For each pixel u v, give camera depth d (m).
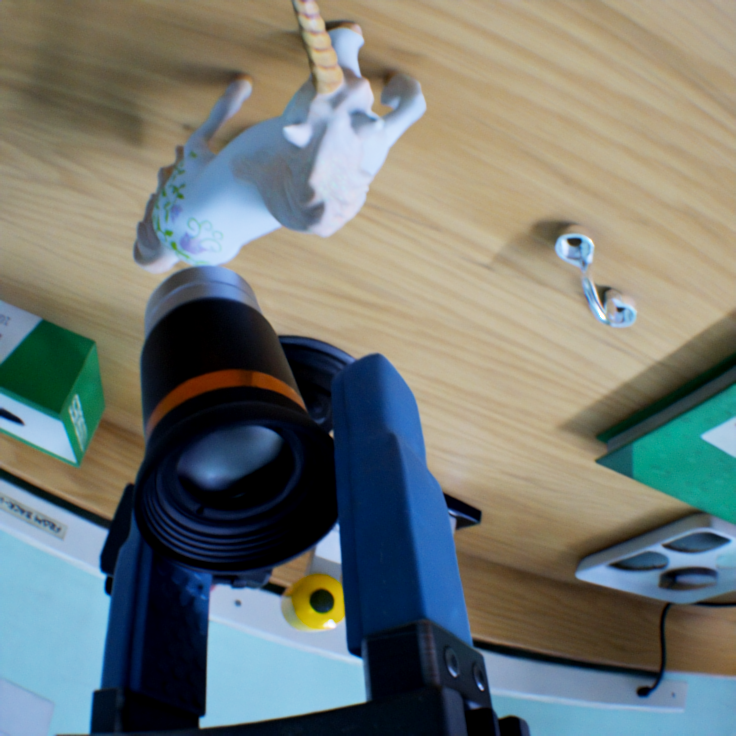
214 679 0.473
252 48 0.192
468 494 0.456
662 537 0.424
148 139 0.236
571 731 0.554
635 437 0.322
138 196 0.267
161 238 0.178
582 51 0.166
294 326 0.327
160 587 0.110
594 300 0.227
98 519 0.502
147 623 0.101
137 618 0.102
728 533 0.392
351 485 0.096
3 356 0.364
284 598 0.387
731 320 0.243
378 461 0.096
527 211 0.228
